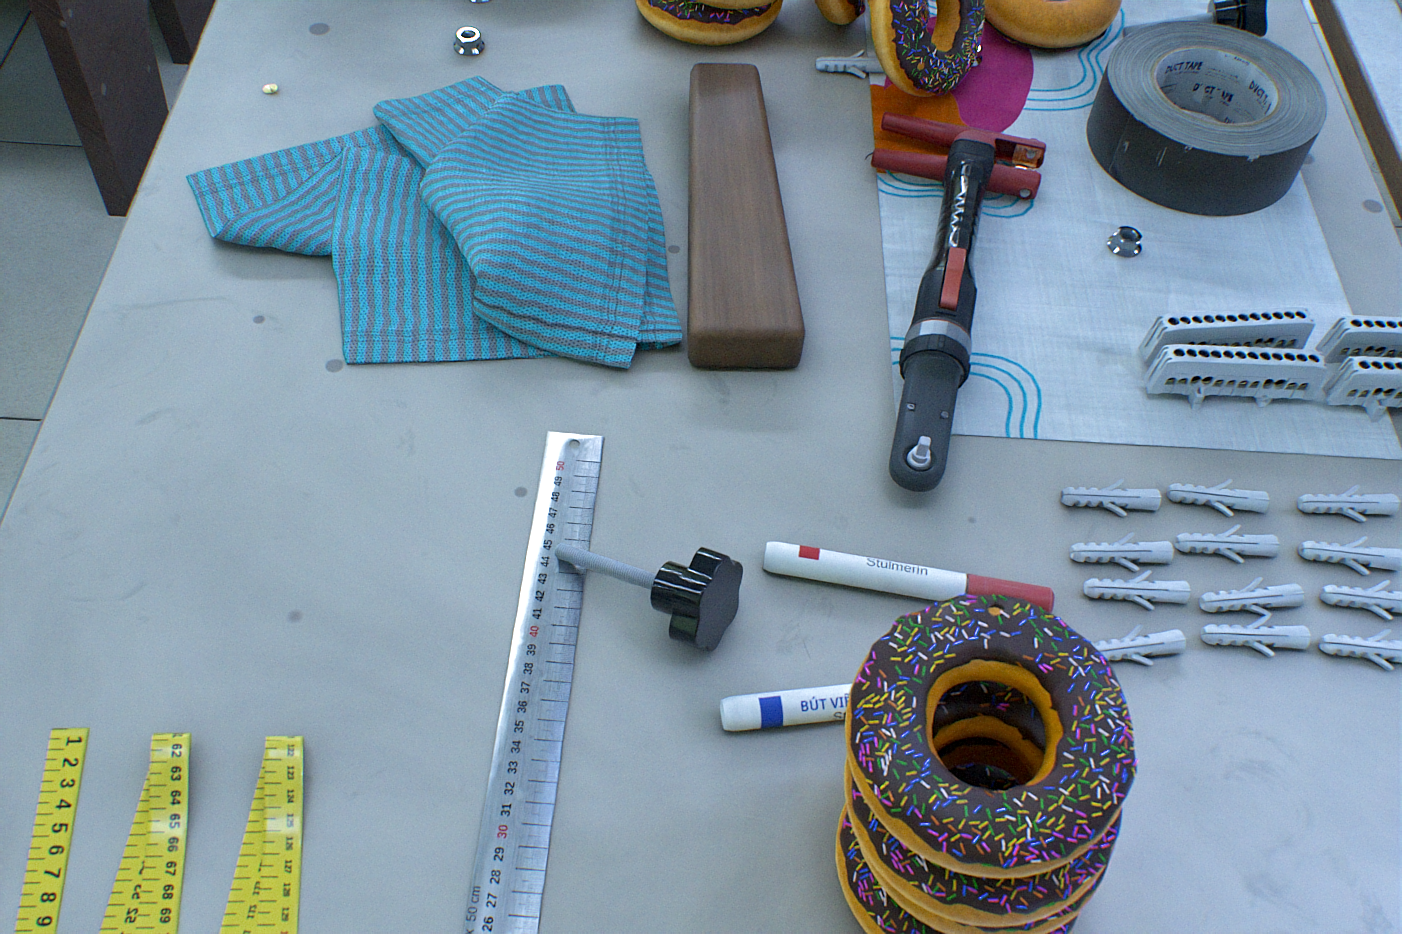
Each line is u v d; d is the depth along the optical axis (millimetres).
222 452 710
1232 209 858
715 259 771
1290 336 771
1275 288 825
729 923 574
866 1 985
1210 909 589
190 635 644
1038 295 811
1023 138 868
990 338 788
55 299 1782
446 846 588
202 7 2105
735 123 845
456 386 746
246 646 642
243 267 792
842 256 824
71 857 577
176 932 560
